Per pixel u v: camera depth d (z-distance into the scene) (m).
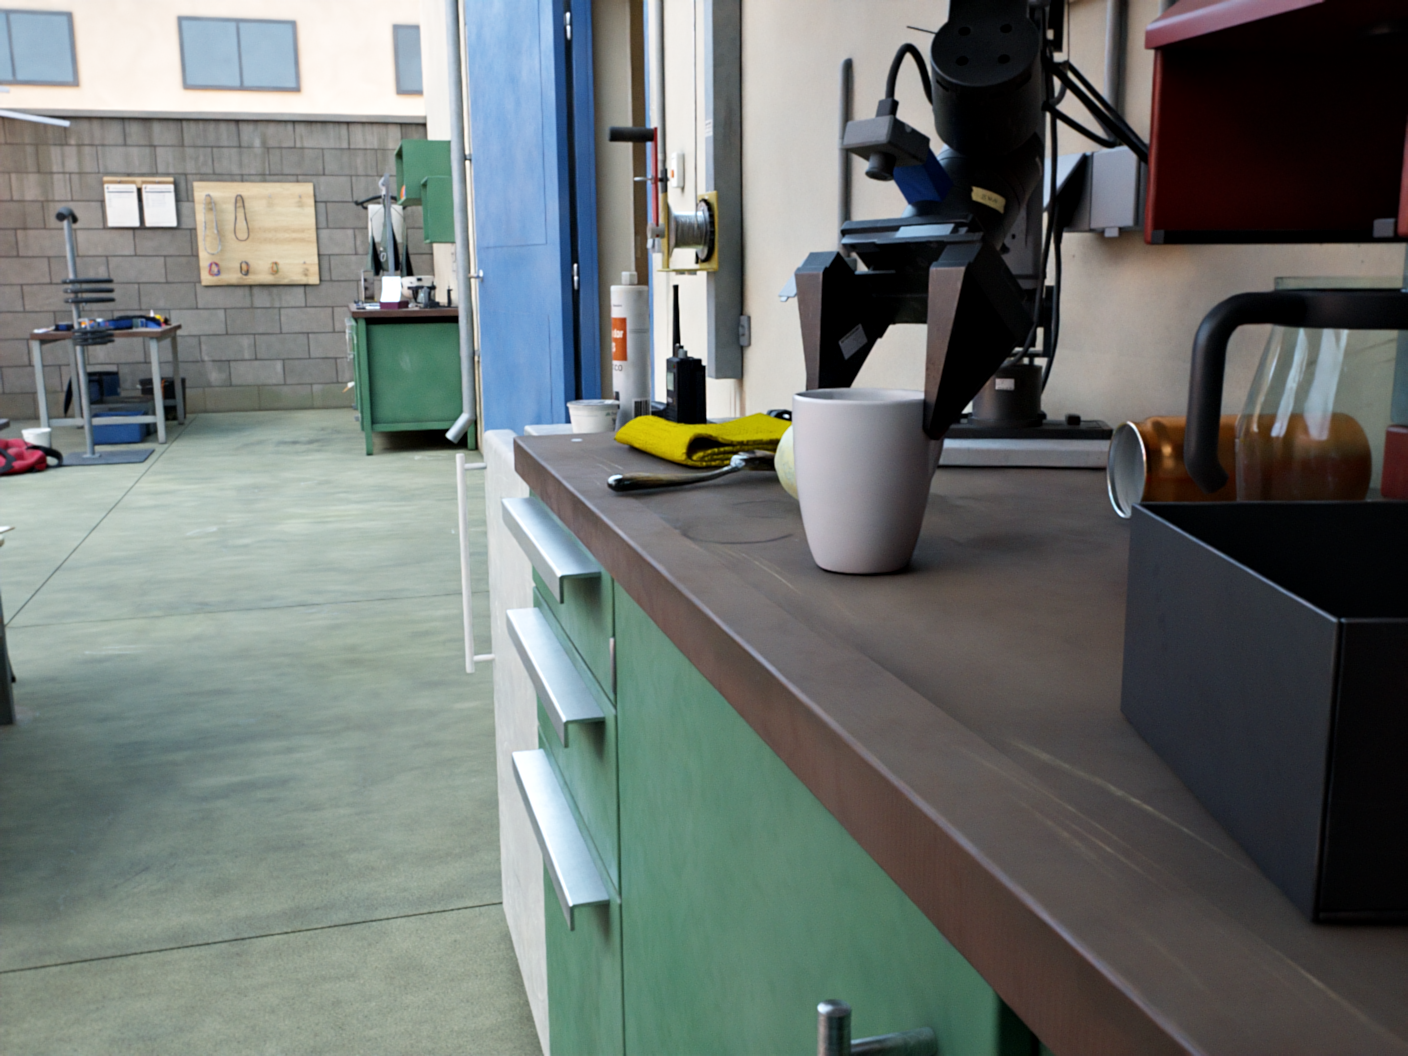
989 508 0.967
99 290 7.414
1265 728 0.380
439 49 8.813
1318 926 0.355
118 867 2.411
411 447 8.077
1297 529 0.503
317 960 2.079
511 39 4.589
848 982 0.554
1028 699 0.542
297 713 3.241
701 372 1.660
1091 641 0.625
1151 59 1.315
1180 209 0.719
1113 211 1.289
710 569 0.781
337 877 2.363
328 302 10.249
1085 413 1.472
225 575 4.721
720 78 2.572
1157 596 0.474
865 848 0.490
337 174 10.095
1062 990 0.356
